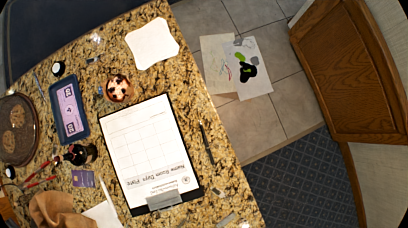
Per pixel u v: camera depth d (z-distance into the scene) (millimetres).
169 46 596
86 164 580
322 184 1318
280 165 1329
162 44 597
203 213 571
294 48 1327
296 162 1330
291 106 1357
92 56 604
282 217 1303
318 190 1315
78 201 571
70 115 586
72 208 568
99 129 588
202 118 590
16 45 1396
